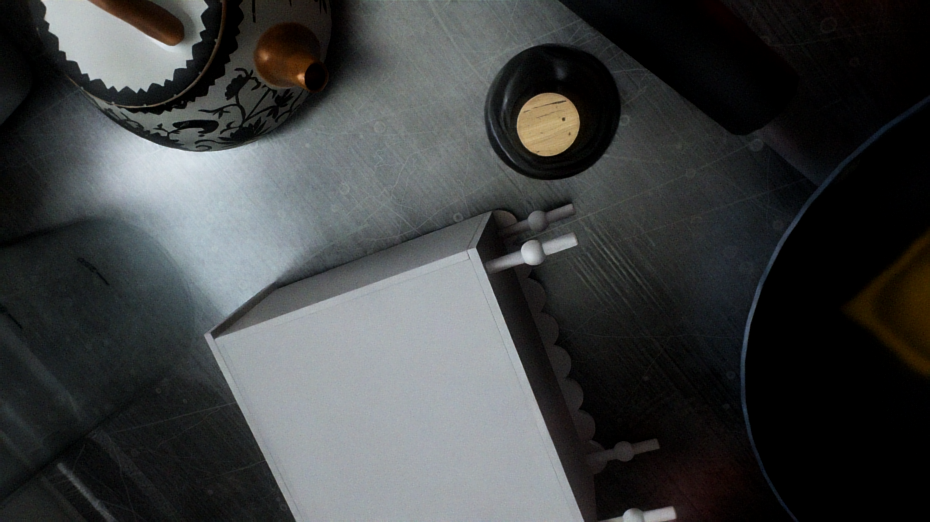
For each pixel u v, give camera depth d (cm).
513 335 23.9
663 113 26.2
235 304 32.6
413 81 27.8
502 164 28.0
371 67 28.0
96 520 34.5
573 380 29.7
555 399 27.7
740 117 20.7
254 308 28.9
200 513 36.8
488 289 23.1
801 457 27.0
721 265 27.4
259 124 26.4
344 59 28.1
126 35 23.0
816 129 21.2
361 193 29.7
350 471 26.4
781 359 27.6
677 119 26.1
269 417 26.5
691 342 28.5
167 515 36.9
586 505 26.5
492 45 26.8
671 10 19.0
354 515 27.0
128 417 36.0
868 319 26.3
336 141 29.2
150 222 32.3
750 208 26.5
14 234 34.1
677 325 28.5
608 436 30.6
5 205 33.7
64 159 32.2
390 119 28.5
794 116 20.9
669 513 24.7
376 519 26.8
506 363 23.8
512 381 23.9
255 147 30.1
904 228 25.2
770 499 29.8
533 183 28.0
